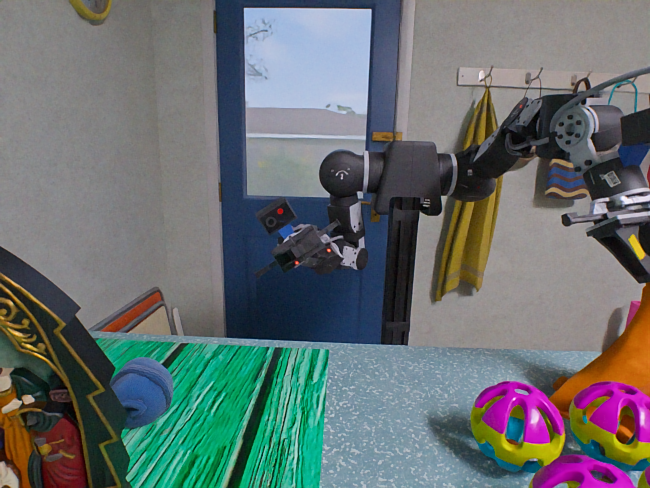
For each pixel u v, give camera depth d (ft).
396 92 5.229
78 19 3.657
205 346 1.874
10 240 2.996
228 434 1.264
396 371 1.698
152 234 5.385
